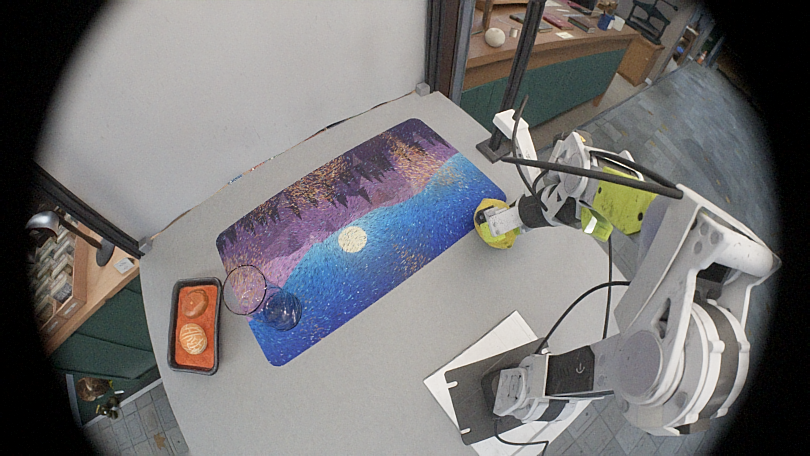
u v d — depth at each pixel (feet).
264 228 1.732
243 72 1.359
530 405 0.789
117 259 2.043
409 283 1.579
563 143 0.914
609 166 0.718
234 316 1.474
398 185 1.868
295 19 1.286
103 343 2.250
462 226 1.727
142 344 2.941
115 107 0.907
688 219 0.287
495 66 3.325
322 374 1.346
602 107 7.121
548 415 0.770
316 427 1.211
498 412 0.967
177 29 0.884
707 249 0.252
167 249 1.672
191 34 0.965
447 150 2.011
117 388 3.396
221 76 1.290
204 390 1.250
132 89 0.917
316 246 1.673
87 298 1.808
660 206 0.377
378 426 1.225
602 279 1.556
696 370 0.236
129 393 3.404
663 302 0.335
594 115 6.873
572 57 4.109
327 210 1.786
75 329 1.684
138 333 2.729
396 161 1.963
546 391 0.703
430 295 1.546
